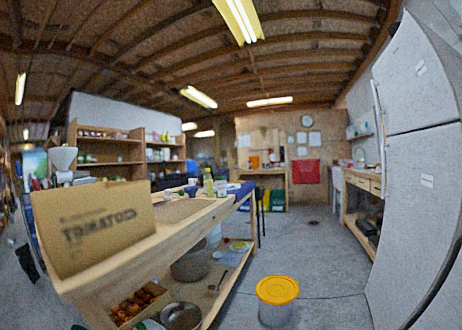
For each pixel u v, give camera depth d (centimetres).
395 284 43.2
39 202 16.0
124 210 40.8
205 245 115.4
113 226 36.3
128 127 273.1
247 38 152.6
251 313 91.1
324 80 297.8
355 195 259.3
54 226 19.2
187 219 67.9
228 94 377.6
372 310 53.8
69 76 152.7
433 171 32.1
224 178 107.1
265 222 275.7
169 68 229.4
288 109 493.0
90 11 58.2
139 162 244.4
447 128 18.1
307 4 109.3
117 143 233.0
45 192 30.7
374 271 74.1
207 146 978.3
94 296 21.0
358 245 153.2
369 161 223.7
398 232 57.3
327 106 450.8
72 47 92.5
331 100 390.3
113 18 94.0
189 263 104.5
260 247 190.6
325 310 79.5
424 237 32.3
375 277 69.9
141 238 45.6
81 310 14.4
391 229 65.5
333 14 108.9
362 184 147.7
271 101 410.3
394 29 39.4
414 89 37.1
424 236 32.5
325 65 228.2
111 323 20.9
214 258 141.1
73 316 33.3
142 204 48.1
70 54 98.1
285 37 169.0
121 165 246.5
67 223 23.0
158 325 44.5
